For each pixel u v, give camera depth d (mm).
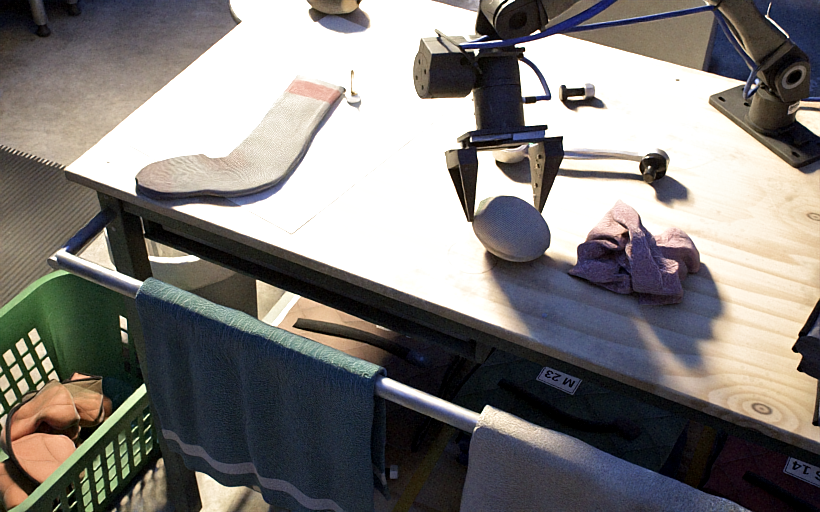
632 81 1653
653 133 1554
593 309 1288
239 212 1414
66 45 3335
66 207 2759
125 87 3170
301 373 1322
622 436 1746
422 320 1371
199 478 2151
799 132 1541
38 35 3375
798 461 1712
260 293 2541
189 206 1421
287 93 1593
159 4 3527
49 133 2998
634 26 2443
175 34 3392
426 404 1267
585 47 1724
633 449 1726
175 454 1914
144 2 3535
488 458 1251
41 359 2224
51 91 3149
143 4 3525
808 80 1471
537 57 1701
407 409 1864
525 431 1224
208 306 1368
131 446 2064
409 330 1451
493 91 1305
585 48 1722
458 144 1529
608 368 1222
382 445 1402
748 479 1686
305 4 1814
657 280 1260
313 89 1604
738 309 1291
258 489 1864
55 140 2974
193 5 3525
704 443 1895
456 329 1351
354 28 1758
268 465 1507
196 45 3346
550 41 1737
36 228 2698
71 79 3197
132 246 1576
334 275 1346
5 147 2946
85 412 2147
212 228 1402
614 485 1178
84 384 2190
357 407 1309
